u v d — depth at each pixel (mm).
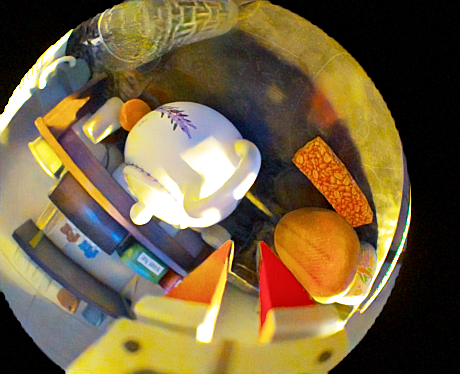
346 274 104
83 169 384
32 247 320
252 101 159
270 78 124
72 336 490
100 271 588
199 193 143
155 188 161
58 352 405
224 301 502
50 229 312
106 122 308
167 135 147
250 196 298
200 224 202
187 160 147
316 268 134
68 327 487
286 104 136
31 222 411
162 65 182
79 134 505
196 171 149
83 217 309
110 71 246
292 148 171
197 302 67
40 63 137
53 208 311
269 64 112
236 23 90
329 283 112
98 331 570
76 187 295
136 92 262
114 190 436
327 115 113
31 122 376
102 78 257
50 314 443
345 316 244
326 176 147
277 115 153
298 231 184
